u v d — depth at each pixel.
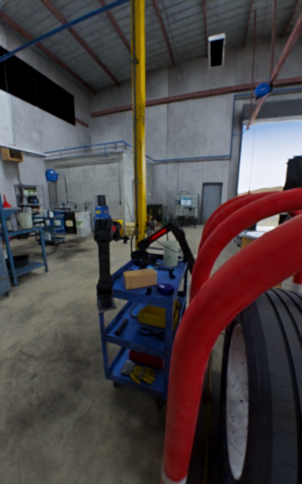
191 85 7.791
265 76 6.796
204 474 0.781
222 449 0.784
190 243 5.399
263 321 0.558
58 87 7.565
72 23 1.709
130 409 1.119
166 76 8.048
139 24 1.478
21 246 5.197
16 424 1.006
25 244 5.428
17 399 1.154
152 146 9.011
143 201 1.870
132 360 1.352
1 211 2.504
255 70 6.862
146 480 0.787
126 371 1.237
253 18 5.677
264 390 0.435
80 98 8.997
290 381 0.418
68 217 6.826
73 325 1.924
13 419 1.031
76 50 6.626
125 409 1.119
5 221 2.569
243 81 7.096
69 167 7.017
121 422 1.044
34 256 4.276
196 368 0.247
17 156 5.825
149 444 0.934
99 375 1.358
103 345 1.132
